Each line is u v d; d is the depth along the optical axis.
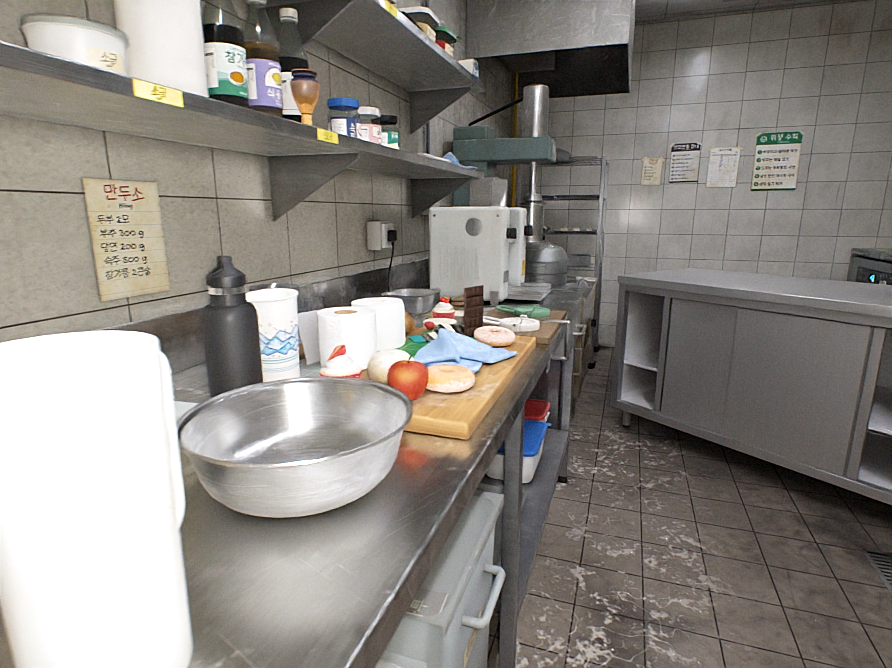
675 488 2.253
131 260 0.963
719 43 3.886
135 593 0.316
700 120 4.031
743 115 3.933
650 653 1.408
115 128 0.862
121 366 0.292
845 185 3.819
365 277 1.785
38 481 0.275
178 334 1.053
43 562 0.286
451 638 0.813
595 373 3.870
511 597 1.197
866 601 1.598
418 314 1.651
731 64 3.889
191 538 0.518
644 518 2.031
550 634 1.471
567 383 2.194
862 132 3.721
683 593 1.631
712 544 1.872
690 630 1.486
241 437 0.665
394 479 0.633
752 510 2.087
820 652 1.412
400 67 1.702
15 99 0.642
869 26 3.584
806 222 3.947
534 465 1.809
